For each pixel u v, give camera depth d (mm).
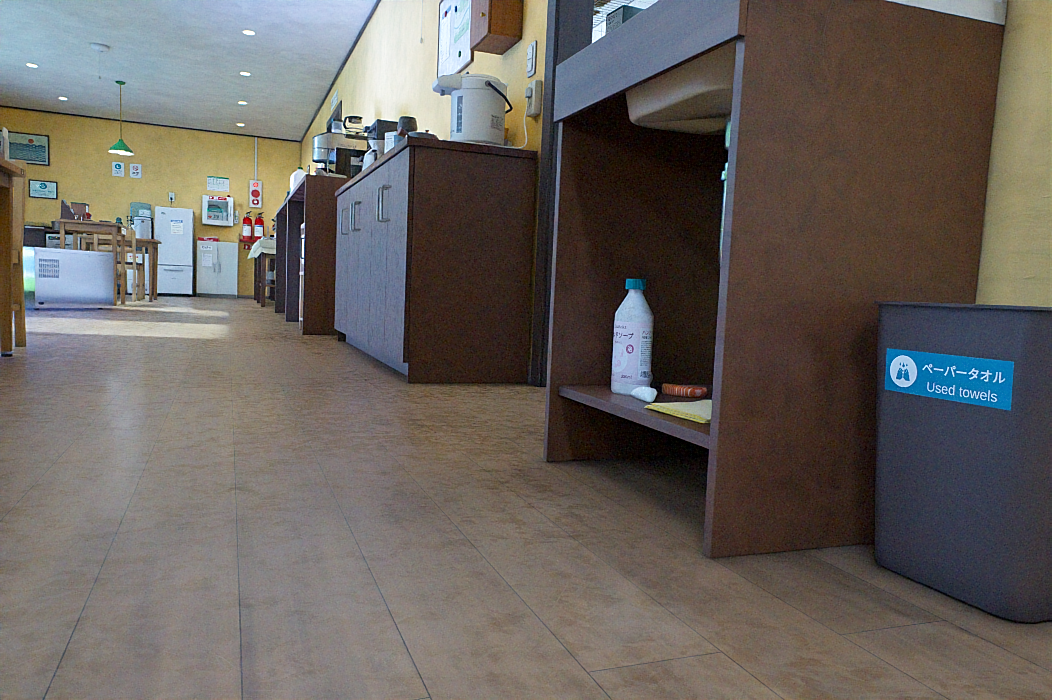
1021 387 862
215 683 676
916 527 991
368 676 697
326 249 4848
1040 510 868
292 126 10971
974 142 1150
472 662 730
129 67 8286
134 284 8734
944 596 957
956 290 1164
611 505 1283
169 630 772
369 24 6335
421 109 4602
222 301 10196
